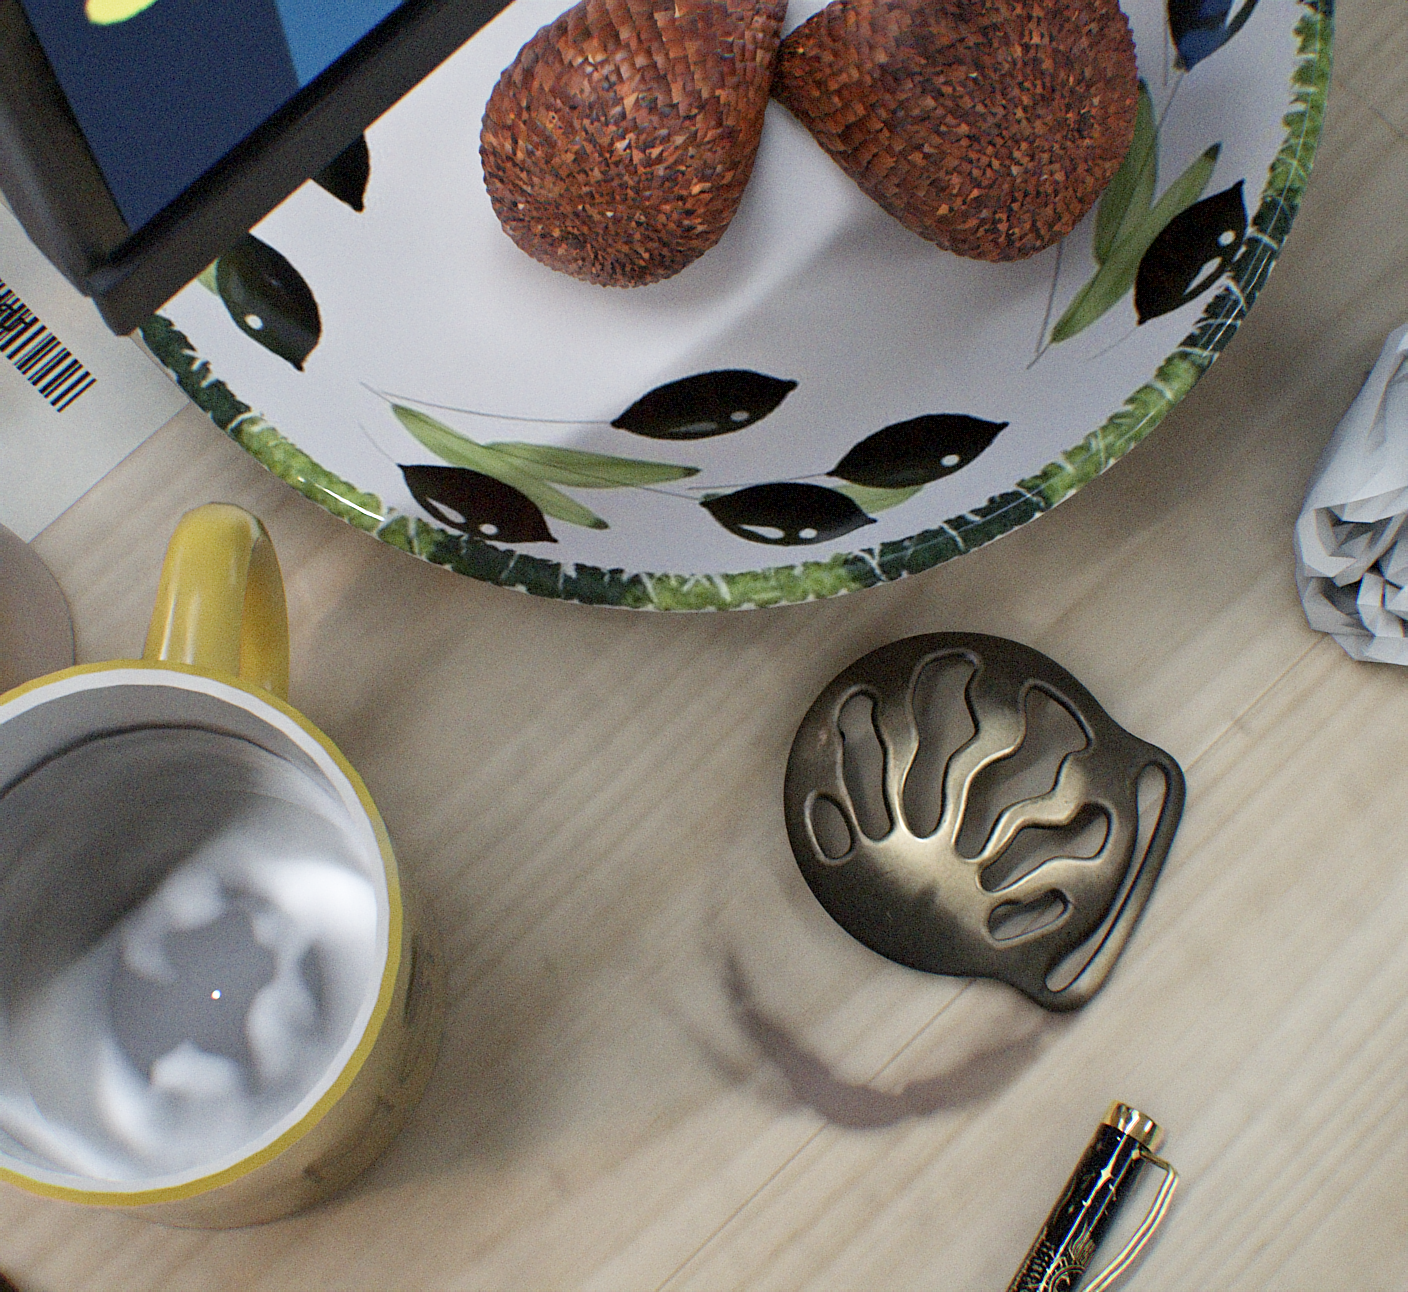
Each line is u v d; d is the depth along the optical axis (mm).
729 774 526
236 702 431
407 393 517
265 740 455
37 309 545
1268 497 539
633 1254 506
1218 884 522
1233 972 519
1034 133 495
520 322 535
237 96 332
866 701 530
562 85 494
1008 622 533
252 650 500
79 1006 508
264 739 455
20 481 537
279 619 497
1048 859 510
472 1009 516
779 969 518
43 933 511
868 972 518
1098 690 530
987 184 498
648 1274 505
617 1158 510
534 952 518
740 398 530
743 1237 507
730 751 527
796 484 511
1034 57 493
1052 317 522
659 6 501
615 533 500
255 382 500
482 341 532
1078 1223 498
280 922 512
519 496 505
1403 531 516
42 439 539
